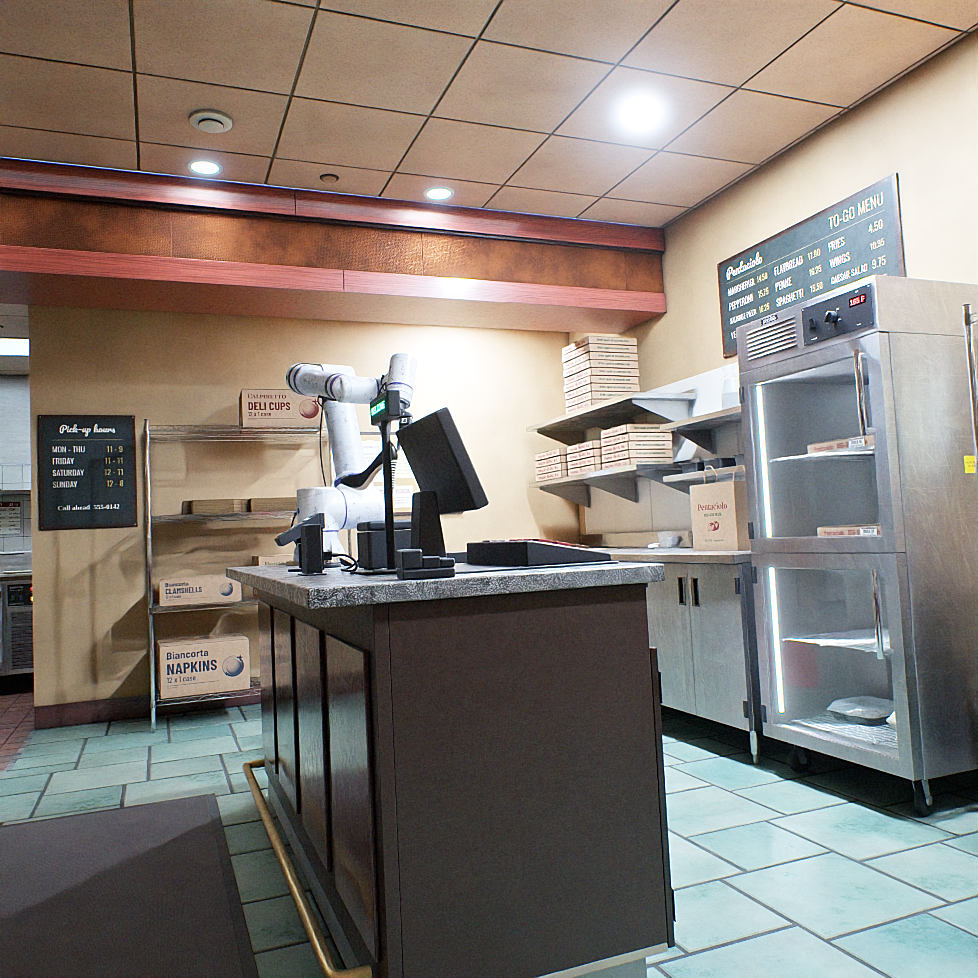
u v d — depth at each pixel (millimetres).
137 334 5358
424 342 6079
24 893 2550
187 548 5371
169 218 4216
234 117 3655
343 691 1868
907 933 2054
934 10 3127
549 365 6444
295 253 4443
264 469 5588
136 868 2707
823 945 2016
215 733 4646
